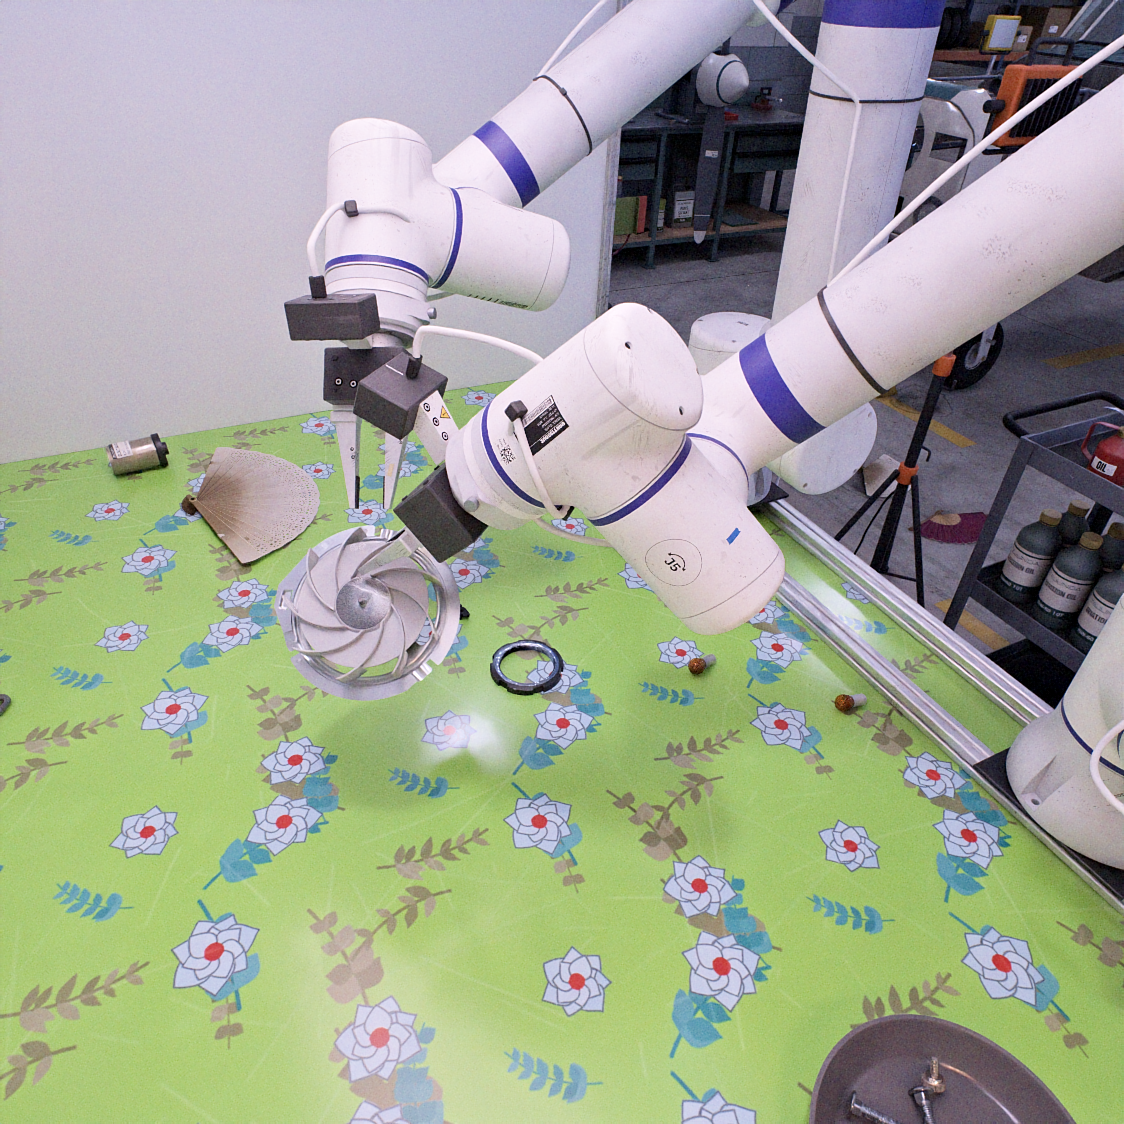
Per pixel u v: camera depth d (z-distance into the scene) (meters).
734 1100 0.705
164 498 1.411
